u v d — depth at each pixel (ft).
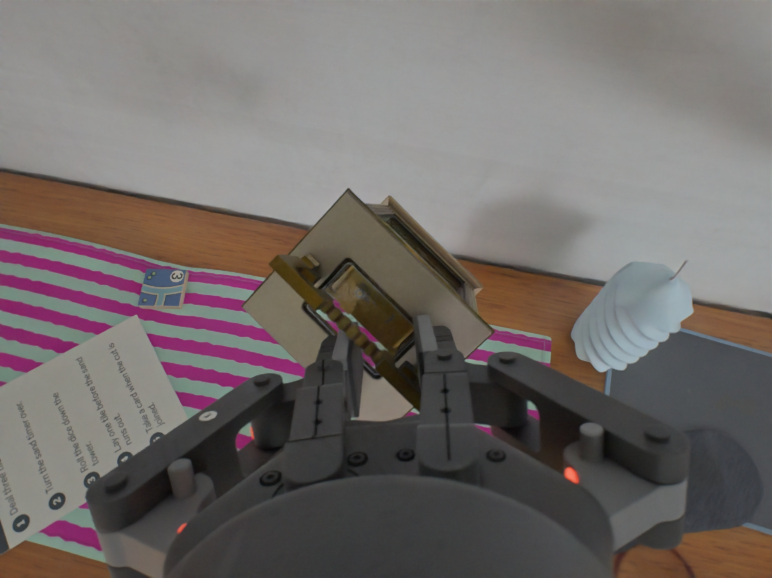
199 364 1.657
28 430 1.540
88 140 1.701
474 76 1.145
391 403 0.685
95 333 1.689
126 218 1.892
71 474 1.491
